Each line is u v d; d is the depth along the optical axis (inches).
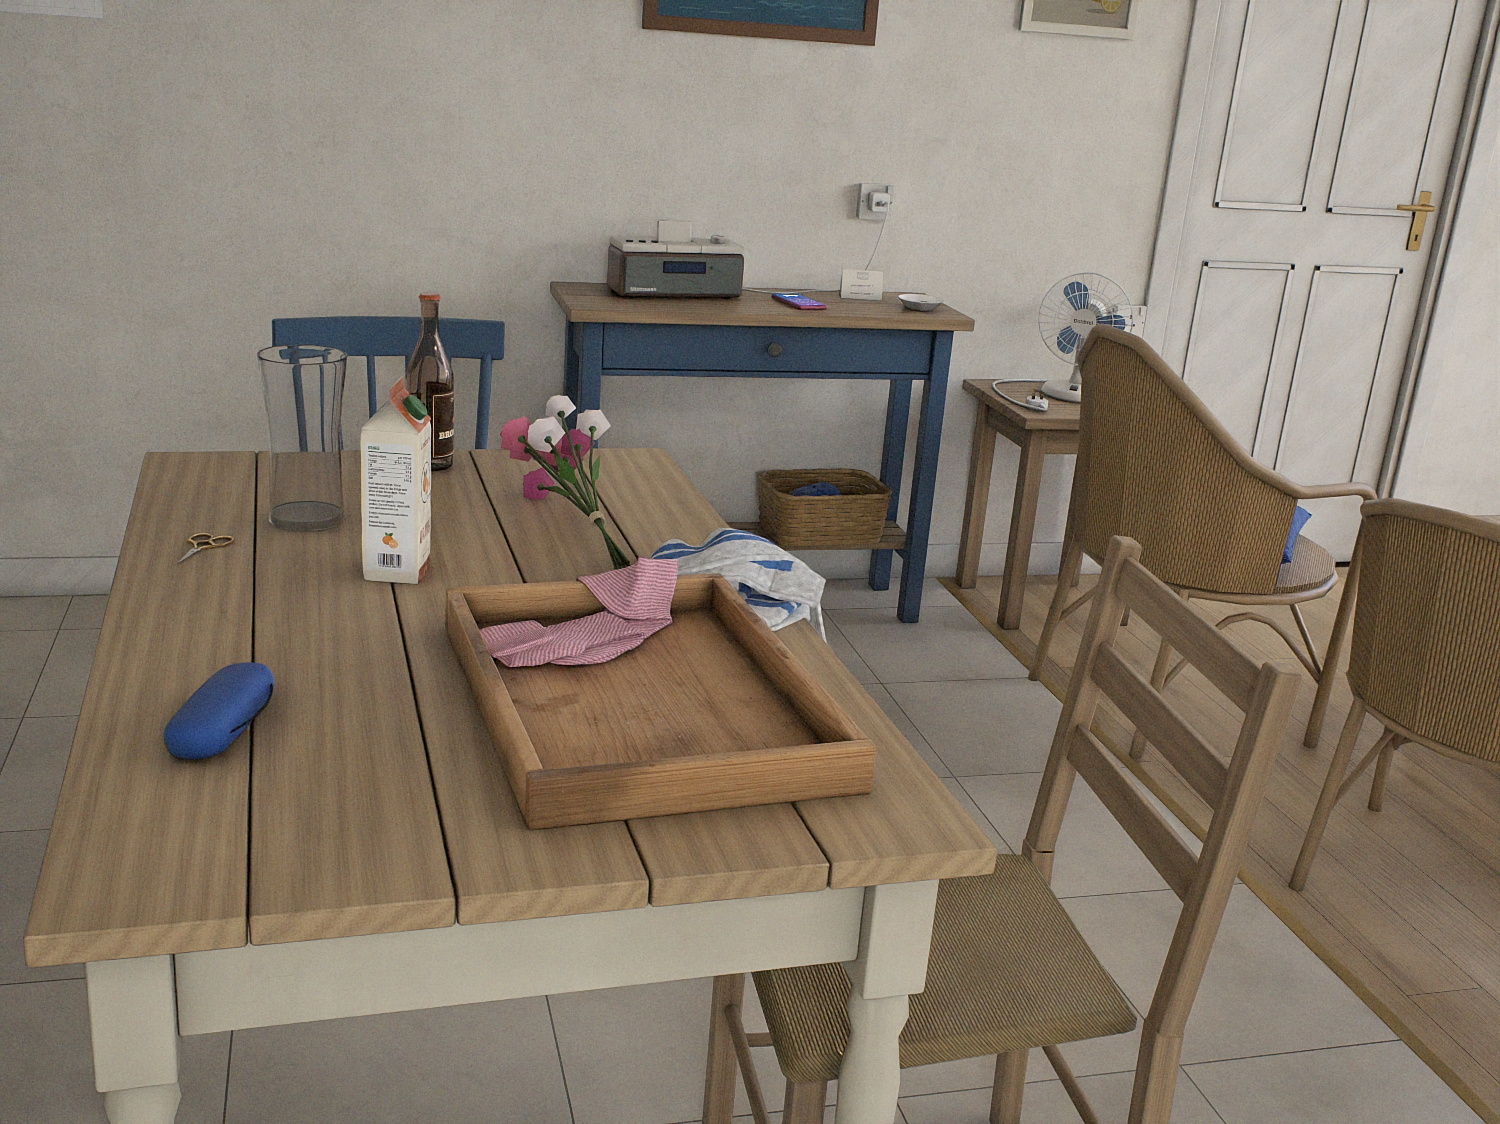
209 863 47.65
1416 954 101.77
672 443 151.78
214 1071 82.15
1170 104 152.30
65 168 129.44
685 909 52.11
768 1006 62.82
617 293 138.77
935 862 51.67
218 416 139.84
